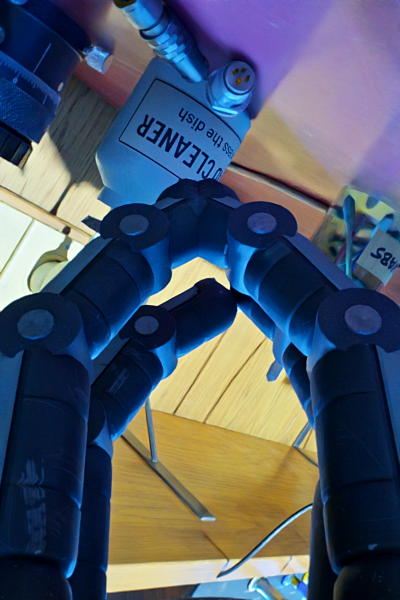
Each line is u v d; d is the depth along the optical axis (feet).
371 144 0.792
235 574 1.702
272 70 0.753
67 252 1.787
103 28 1.032
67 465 0.342
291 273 0.423
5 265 1.688
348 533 0.313
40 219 1.710
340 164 0.961
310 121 0.850
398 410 0.350
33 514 0.313
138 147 0.937
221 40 0.759
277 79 0.772
